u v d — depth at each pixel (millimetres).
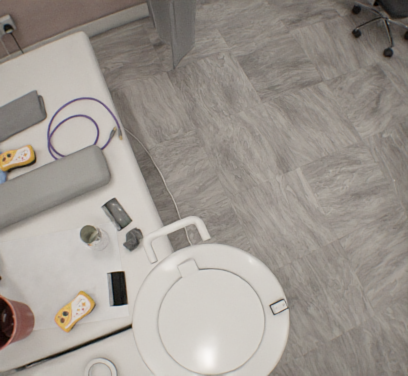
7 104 1236
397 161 1832
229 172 1818
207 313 441
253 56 2049
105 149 1187
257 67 2023
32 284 1045
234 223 1735
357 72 2017
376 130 1892
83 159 1096
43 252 1077
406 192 1776
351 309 1595
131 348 988
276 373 1512
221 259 473
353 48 2076
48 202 1069
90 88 1266
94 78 1280
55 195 1068
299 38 2096
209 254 477
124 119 1921
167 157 1847
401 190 1780
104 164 1107
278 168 1823
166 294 451
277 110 1931
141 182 1156
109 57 2059
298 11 2172
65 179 1075
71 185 1071
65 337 996
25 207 1051
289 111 1929
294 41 2088
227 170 1822
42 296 1034
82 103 1246
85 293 1002
